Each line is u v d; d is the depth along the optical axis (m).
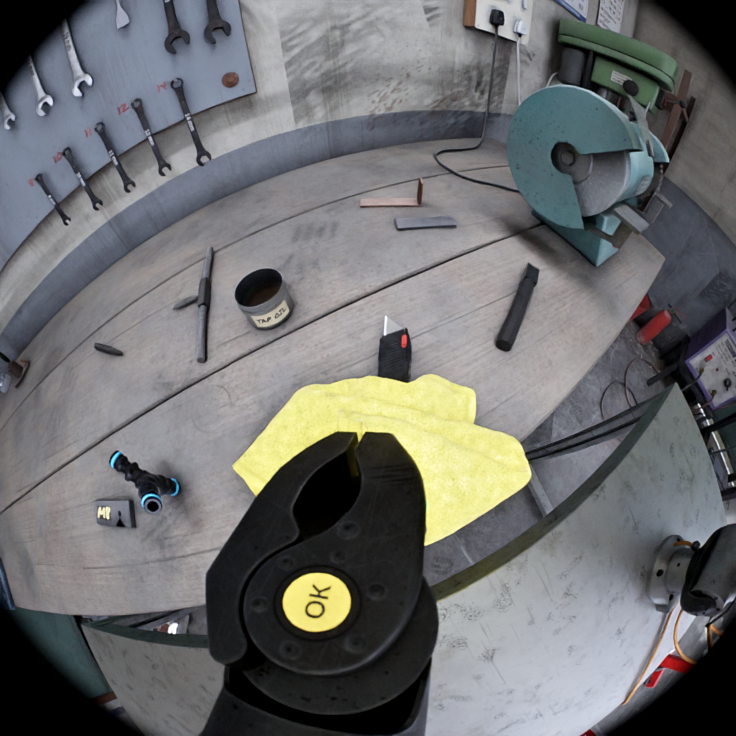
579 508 0.208
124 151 0.256
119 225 0.365
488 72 0.449
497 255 0.328
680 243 0.757
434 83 0.453
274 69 0.304
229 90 0.289
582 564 0.172
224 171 0.435
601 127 0.137
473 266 0.316
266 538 0.067
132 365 0.262
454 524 0.160
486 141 0.618
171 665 0.102
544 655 0.117
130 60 0.127
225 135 0.372
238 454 0.212
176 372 0.255
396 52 0.354
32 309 0.291
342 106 0.438
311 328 0.276
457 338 0.264
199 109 0.289
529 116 0.199
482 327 0.269
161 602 0.126
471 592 0.180
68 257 0.312
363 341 0.266
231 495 0.192
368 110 0.470
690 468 0.189
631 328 1.259
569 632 0.127
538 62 0.425
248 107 0.349
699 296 0.744
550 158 0.215
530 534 0.228
